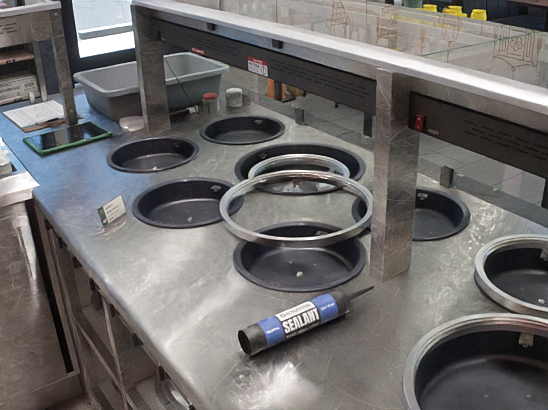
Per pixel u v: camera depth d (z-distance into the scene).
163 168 1.815
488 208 1.532
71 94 2.162
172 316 1.176
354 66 1.218
